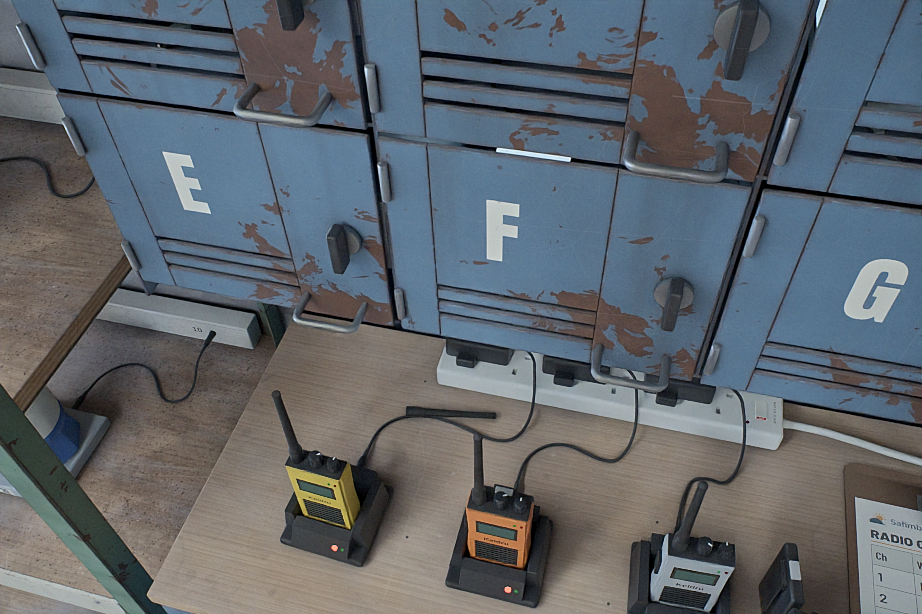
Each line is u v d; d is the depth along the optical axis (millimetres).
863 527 785
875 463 836
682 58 374
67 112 508
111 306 1106
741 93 379
